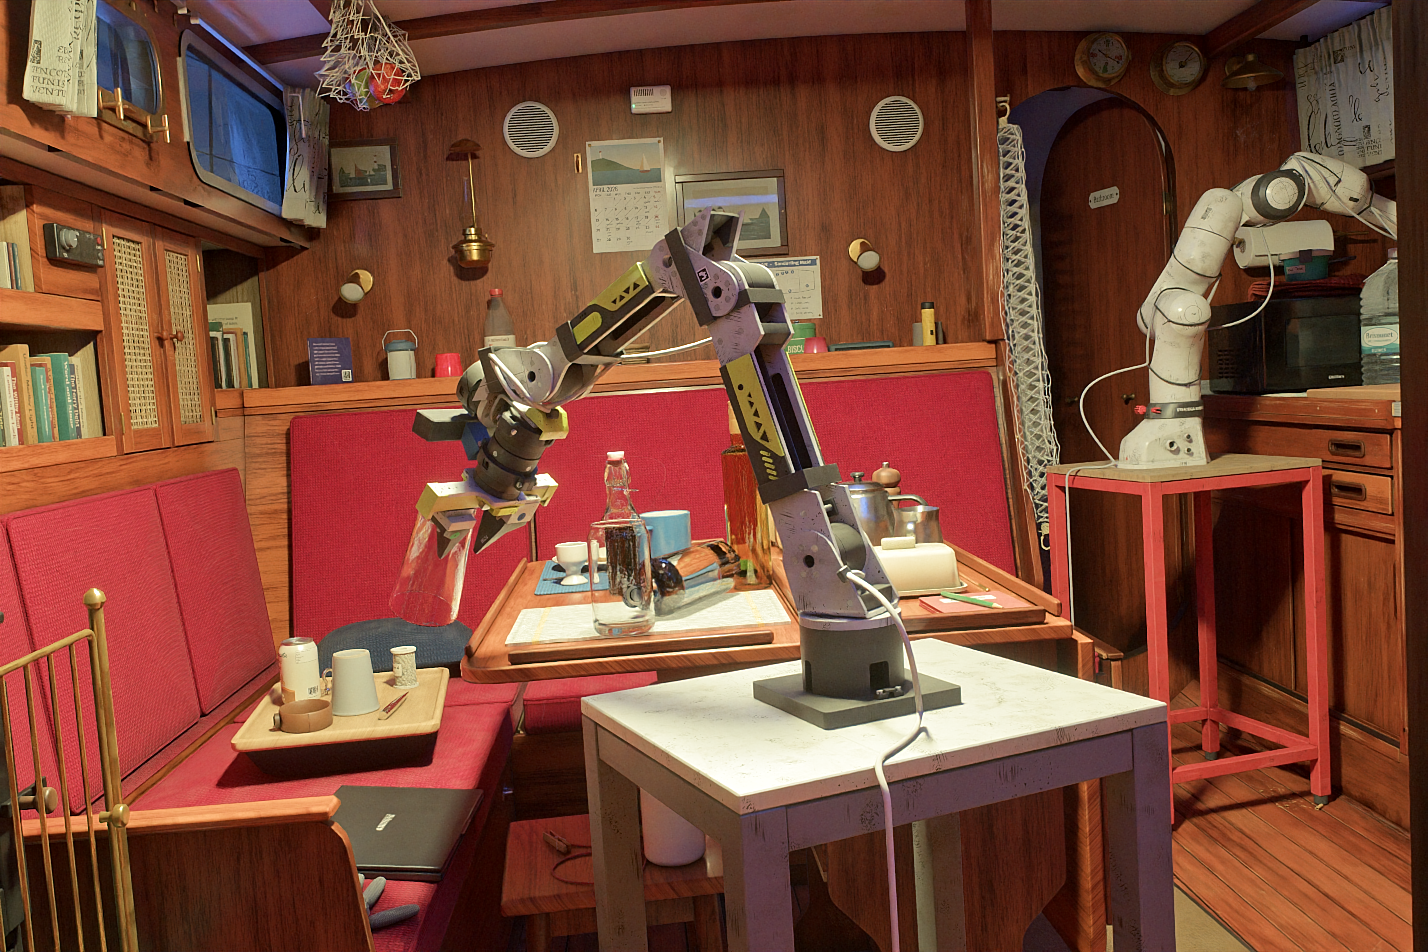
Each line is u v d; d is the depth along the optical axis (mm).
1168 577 3774
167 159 2457
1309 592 2858
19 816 1080
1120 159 3832
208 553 2635
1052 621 1478
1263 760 2832
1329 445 2873
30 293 2114
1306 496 2841
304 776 2064
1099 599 4146
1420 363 139
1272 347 3308
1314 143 3508
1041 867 1531
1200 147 3604
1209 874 2551
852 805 989
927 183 3573
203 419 2926
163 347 2697
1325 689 2867
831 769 991
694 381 3258
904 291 3593
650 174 3532
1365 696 2872
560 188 3523
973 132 3241
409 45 3172
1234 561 3438
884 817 1001
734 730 1117
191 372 2878
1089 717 1085
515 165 3512
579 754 2569
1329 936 2255
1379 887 2440
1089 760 1083
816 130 3547
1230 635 3492
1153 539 2718
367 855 1646
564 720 2546
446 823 1774
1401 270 141
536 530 3129
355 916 1330
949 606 1556
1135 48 3574
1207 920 2324
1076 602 4285
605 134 3518
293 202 3205
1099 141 3930
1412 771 145
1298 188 2808
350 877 1327
